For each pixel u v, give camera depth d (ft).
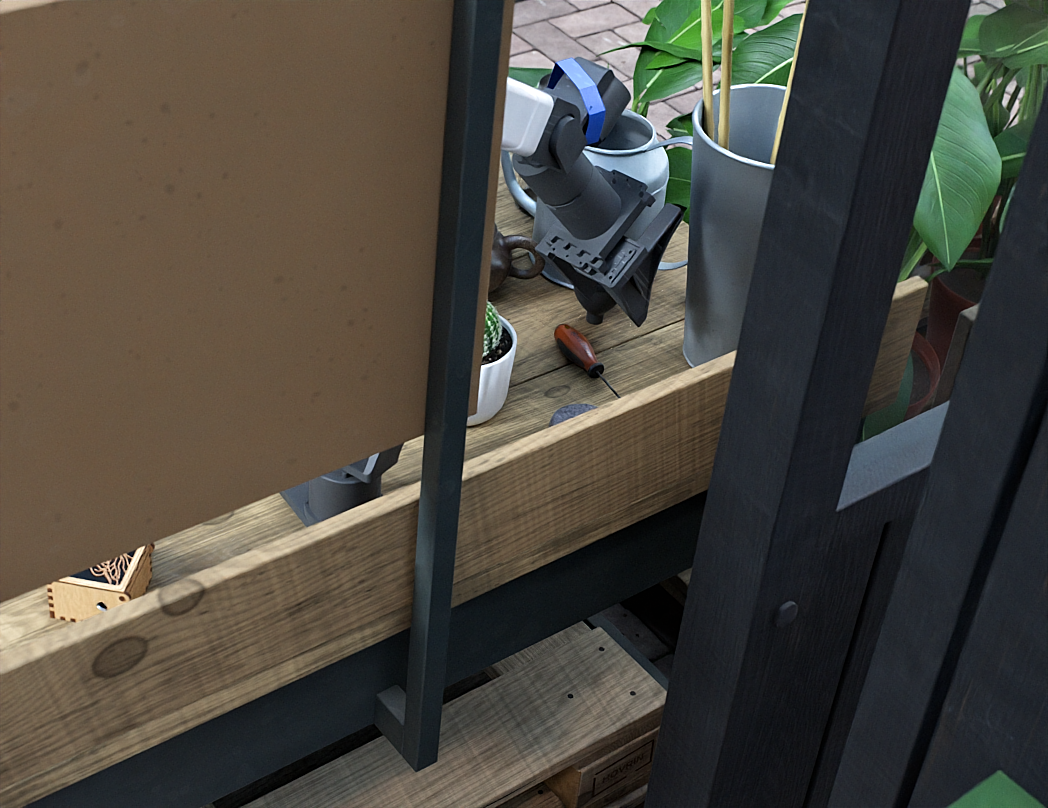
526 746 6.737
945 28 3.471
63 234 3.437
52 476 3.766
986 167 6.858
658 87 8.203
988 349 3.481
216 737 4.861
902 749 4.100
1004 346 3.445
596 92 5.182
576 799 6.954
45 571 3.908
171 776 4.834
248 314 3.854
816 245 3.732
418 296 4.156
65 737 4.336
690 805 4.868
